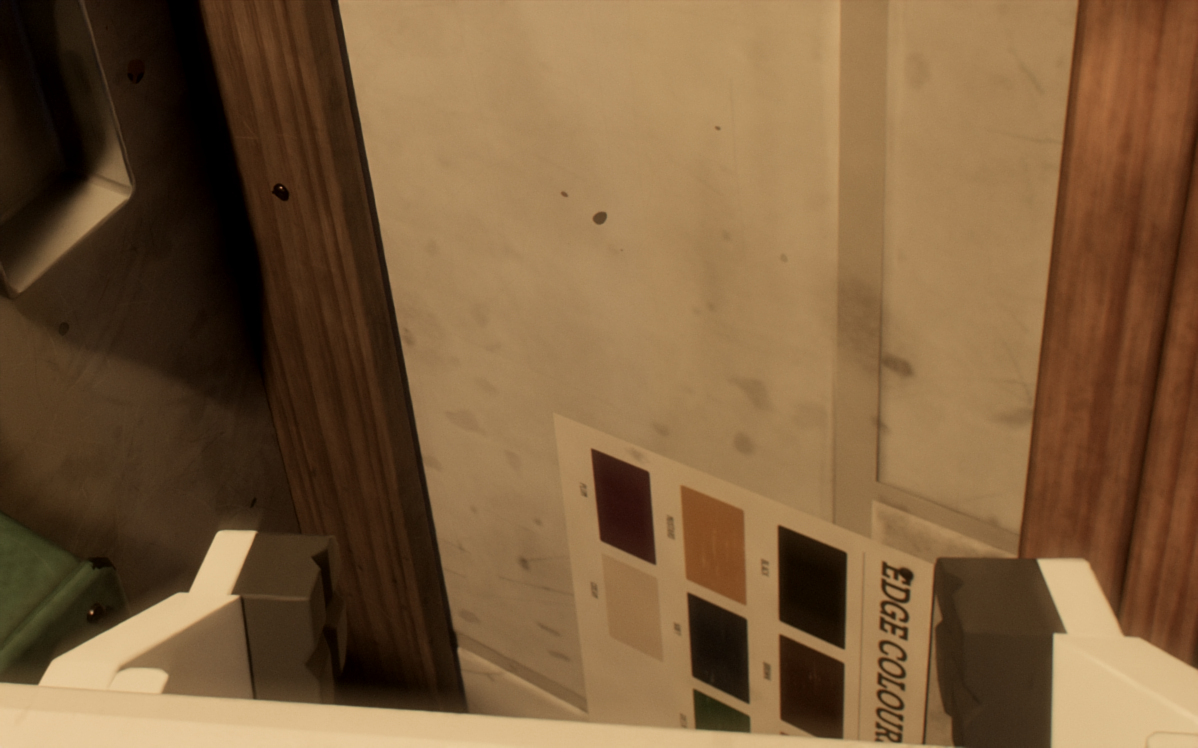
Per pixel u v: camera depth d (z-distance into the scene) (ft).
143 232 2.244
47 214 2.007
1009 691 0.547
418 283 2.265
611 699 2.506
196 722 0.501
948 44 1.516
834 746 0.456
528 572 2.482
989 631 0.543
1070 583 0.561
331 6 2.040
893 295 1.722
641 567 2.268
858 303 1.767
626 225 1.930
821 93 1.642
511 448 2.334
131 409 2.321
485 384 2.291
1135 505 1.052
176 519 2.467
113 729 0.503
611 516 2.249
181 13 2.160
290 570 0.636
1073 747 0.536
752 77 1.688
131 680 0.570
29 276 1.916
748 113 1.717
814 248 1.759
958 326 1.687
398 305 2.325
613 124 1.855
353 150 2.151
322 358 2.396
